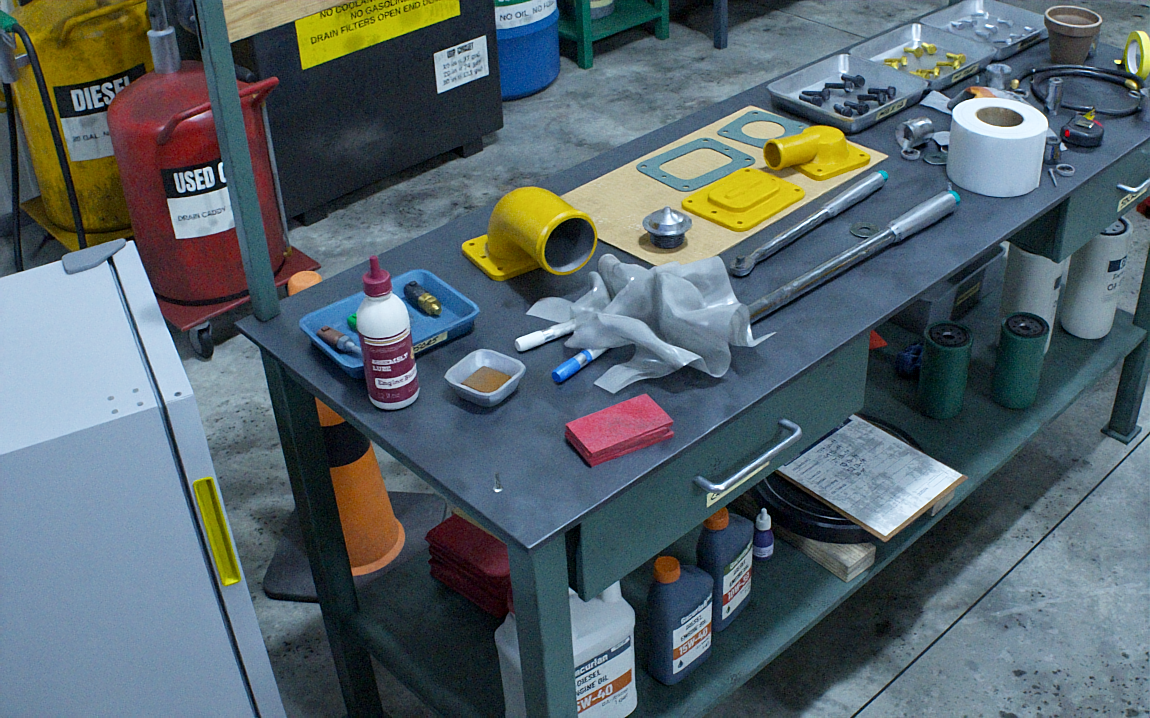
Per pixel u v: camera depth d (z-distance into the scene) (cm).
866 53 246.7
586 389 163.0
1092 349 264.0
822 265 180.5
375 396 159.8
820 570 214.9
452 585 213.8
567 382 164.4
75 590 173.8
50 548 168.5
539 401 161.3
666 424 153.4
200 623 187.3
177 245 310.4
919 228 191.3
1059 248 212.2
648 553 159.3
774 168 206.3
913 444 228.2
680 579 186.1
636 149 218.2
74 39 322.2
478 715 192.0
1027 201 199.7
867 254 184.9
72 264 195.2
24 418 164.2
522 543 140.5
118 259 197.8
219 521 180.6
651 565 217.5
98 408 165.5
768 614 207.1
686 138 220.2
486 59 399.4
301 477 190.4
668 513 158.7
